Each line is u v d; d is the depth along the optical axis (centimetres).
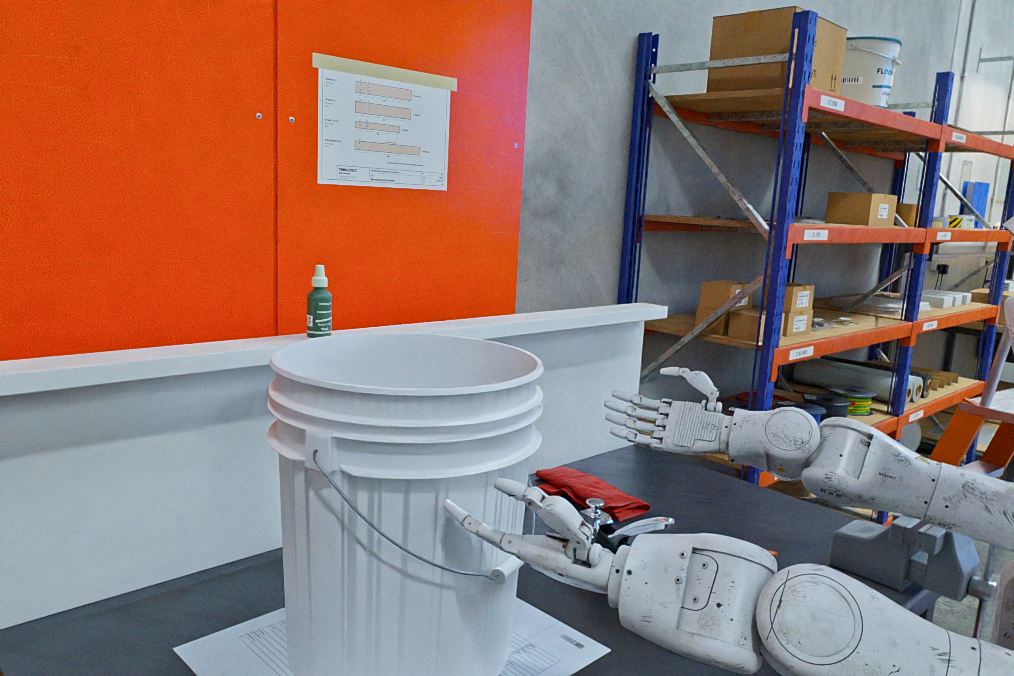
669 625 62.4
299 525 81.3
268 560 113.4
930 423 477.4
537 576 113.0
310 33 133.7
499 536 70.3
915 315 317.5
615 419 116.7
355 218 146.0
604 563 66.7
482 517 80.5
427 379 103.5
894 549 110.8
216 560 110.7
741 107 267.5
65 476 95.0
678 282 303.5
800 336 265.5
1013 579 81.4
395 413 74.5
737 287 257.9
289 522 83.1
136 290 121.2
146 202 120.0
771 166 337.2
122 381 92.2
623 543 111.9
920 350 506.4
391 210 151.2
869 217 292.8
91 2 110.4
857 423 102.7
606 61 253.8
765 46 238.5
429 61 151.5
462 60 156.9
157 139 119.6
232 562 112.3
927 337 511.5
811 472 102.3
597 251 266.8
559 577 69.5
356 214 146.0
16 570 93.0
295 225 137.8
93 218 115.3
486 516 80.8
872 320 315.3
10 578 92.7
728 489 151.8
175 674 86.3
